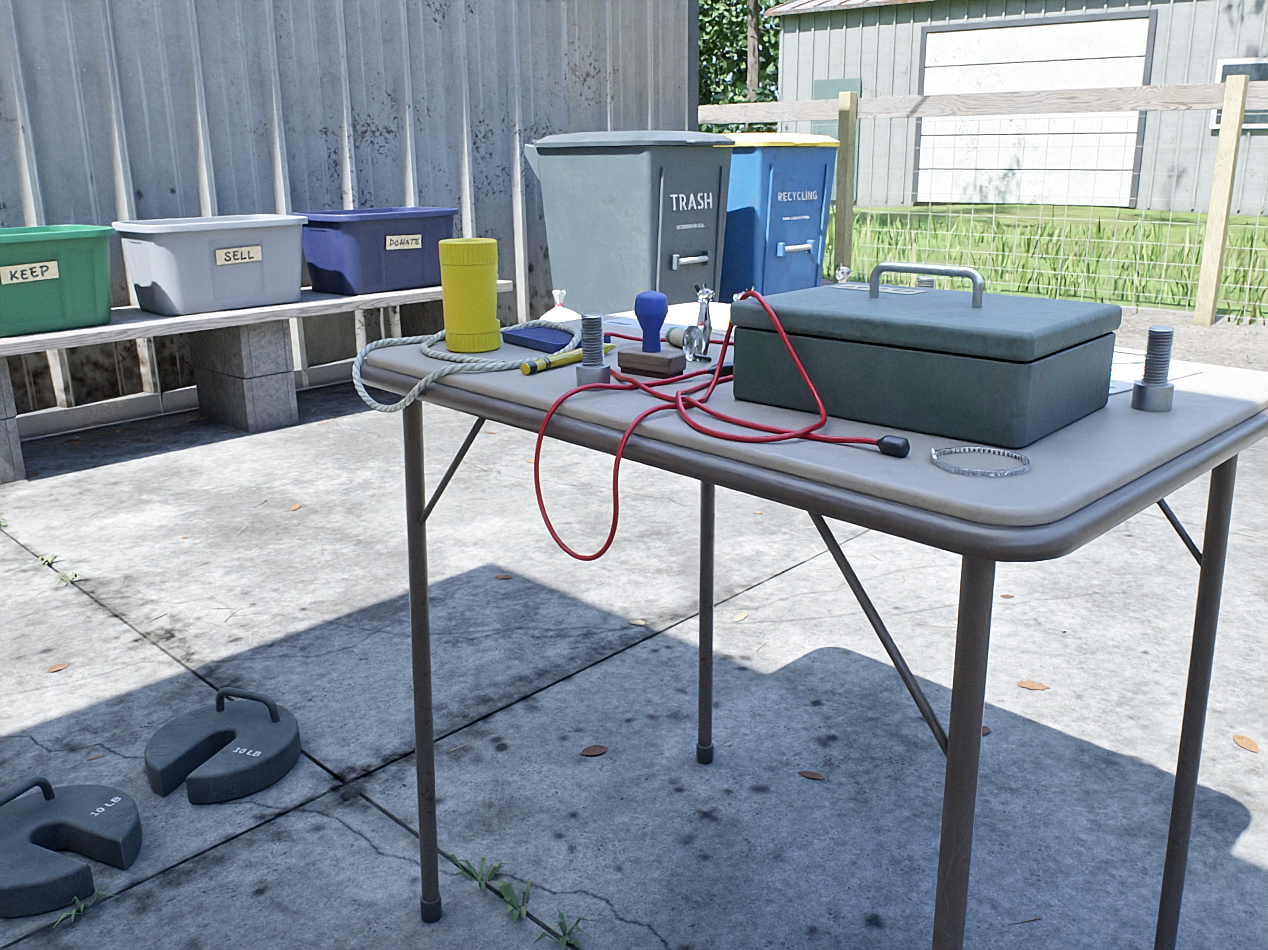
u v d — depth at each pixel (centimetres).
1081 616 212.6
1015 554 58.7
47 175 345.7
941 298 84.5
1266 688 182.7
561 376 96.0
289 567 242.2
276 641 204.8
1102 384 80.7
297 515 277.8
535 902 132.1
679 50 556.4
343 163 423.7
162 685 187.7
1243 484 296.4
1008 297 84.9
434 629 209.7
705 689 158.0
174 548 254.7
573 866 138.8
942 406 73.4
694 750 166.0
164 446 346.8
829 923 127.9
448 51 451.5
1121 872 136.1
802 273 498.1
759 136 457.3
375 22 423.1
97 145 355.3
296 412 374.4
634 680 188.5
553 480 306.1
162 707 180.0
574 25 500.1
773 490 69.4
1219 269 567.6
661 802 152.6
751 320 82.8
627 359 96.2
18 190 340.1
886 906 130.7
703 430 75.4
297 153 409.7
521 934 126.5
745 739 169.0
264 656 198.6
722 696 182.6
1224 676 187.2
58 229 339.0
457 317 106.7
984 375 70.8
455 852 141.8
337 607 220.3
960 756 67.2
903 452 68.9
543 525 268.7
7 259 298.8
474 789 156.1
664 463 76.6
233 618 215.3
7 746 167.8
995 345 69.6
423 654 118.2
